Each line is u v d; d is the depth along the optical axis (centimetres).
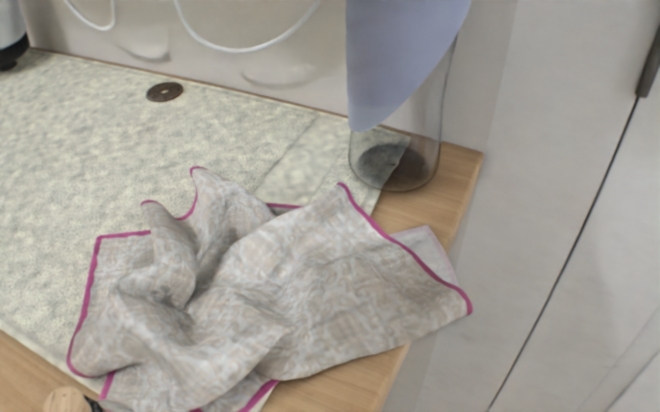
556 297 50.6
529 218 45.2
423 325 29.6
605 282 46.5
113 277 31.7
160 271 27.7
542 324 54.1
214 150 41.5
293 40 43.4
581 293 48.8
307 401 26.7
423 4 27.0
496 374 63.1
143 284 27.1
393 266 32.6
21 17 50.2
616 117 35.5
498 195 45.1
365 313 29.7
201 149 41.6
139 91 48.6
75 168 39.9
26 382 26.5
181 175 39.3
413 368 70.2
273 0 41.4
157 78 50.4
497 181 44.2
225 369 23.5
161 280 27.9
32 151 41.7
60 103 47.4
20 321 29.1
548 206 43.5
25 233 34.6
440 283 32.2
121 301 25.1
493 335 58.2
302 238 33.1
